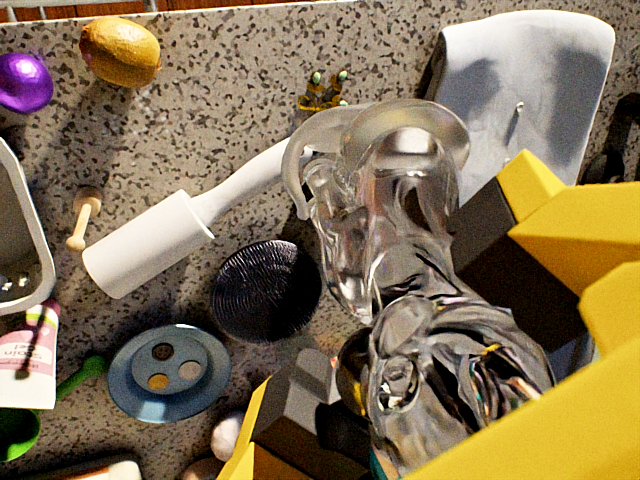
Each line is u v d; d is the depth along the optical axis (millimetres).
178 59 413
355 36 453
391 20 458
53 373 393
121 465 539
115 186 439
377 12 451
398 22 461
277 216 502
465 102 501
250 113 451
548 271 58
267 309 512
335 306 573
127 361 496
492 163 548
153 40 376
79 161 421
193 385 547
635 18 544
